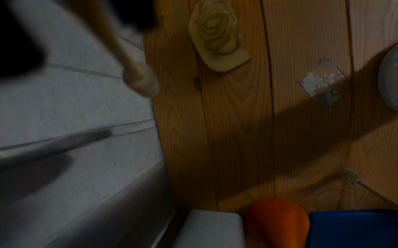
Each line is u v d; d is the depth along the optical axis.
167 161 0.252
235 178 0.212
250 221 0.197
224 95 0.188
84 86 0.120
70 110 0.106
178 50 0.195
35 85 0.078
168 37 0.195
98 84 0.139
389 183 0.137
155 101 0.230
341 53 0.129
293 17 0.137
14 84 0.068
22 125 0.071
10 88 0.066
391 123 0.125
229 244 0.165
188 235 0.191
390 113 0.123
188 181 0.246
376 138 0.134
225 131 0.200
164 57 0.205
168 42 0.197
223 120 0.197
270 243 0.157
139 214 0.183
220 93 0.189
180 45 0.192
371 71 0.122
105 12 0.140
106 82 0.152
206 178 0.231
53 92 0.091
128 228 0.158
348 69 0.131
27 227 0.068
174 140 0.235
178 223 0.283
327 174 0.164
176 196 0.267
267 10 0.145
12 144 0.066
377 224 0.141
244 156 0.199
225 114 0.194
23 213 0.067
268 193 0.199
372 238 0.147
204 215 0.232
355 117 0.139
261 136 0.184
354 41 0.121
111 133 0.156
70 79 0.110
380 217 0.139
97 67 0.135
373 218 0.142
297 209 0.175
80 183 0.108
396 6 0.103
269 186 0.196
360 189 0.152
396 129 0.124
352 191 0.156
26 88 0.073
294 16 0.137
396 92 0.111
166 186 0.267
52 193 0.084
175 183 0.259
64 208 0.090
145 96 0.080
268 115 0.175
